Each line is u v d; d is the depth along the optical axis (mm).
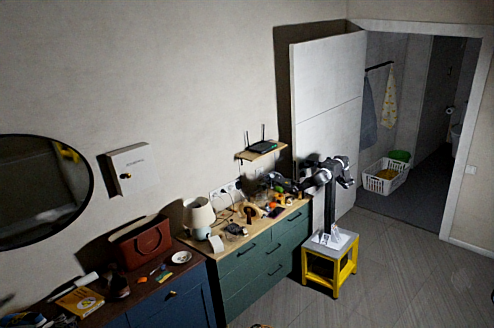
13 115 1687
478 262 3433
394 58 4336
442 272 3315
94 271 2129
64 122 1836
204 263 2312
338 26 3307
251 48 2603
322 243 2946
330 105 3199
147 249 2214
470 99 3005
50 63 1726
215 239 2437
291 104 2813
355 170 4008
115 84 1963
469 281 3220
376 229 3877
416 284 3184
